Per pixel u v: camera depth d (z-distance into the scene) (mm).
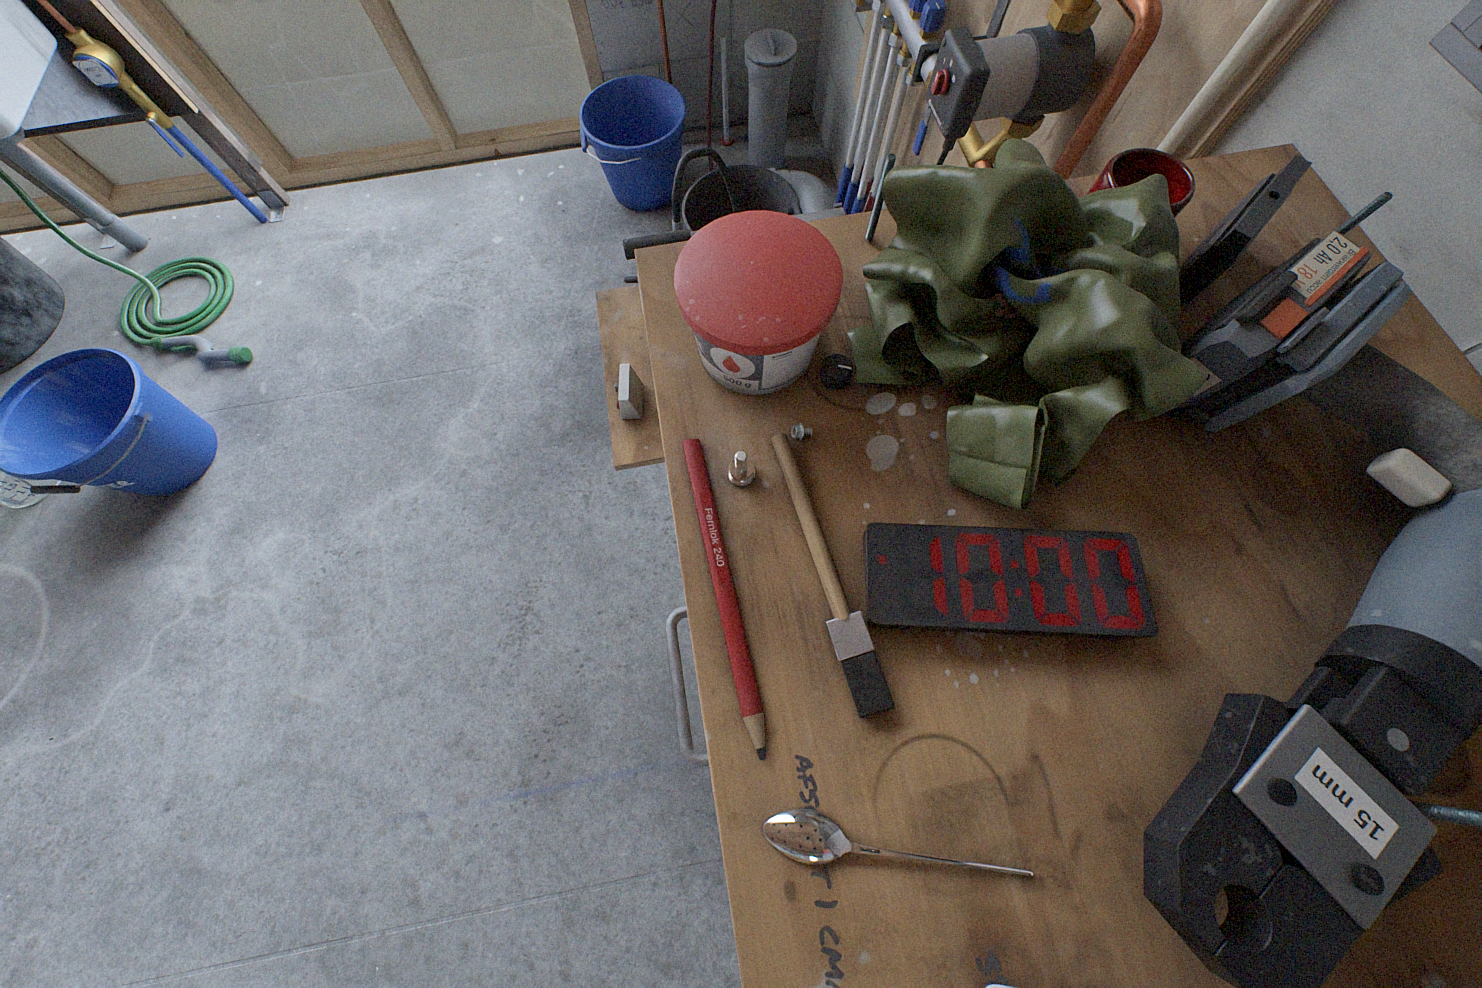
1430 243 392
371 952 986
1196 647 315
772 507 353
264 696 1154
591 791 1072
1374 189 418
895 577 316
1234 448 360
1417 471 303
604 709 1127
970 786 292
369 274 1576
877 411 376
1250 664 311
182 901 1023
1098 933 267
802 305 322
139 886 1033
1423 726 251
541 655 1170
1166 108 552
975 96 605
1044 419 317
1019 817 286
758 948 269
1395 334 389
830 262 334
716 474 363
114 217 1563
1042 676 311
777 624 326
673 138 1451
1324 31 431
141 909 1020
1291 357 296
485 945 986
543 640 1182
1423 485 301
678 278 333
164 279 1570
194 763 1110
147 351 1495
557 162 1726
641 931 987
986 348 348
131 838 1063
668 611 1197
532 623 1196
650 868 1022
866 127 1091
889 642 320
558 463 1337
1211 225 430
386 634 1195
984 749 298
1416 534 299
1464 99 364
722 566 333
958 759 297
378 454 1359
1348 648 277
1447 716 252
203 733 1130
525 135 1711
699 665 318
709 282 331
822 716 306
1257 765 248
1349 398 321
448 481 1327
